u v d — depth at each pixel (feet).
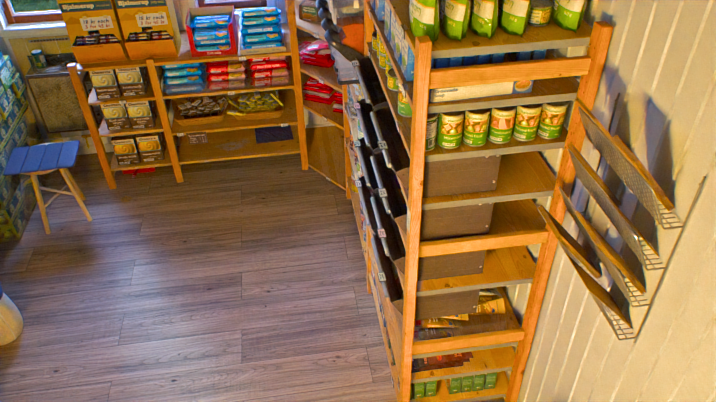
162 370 9.541
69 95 12.959
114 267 11.379
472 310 7.325
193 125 12.892
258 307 10.520
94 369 9.588
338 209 12.583
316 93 12.537
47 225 12.080
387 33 6.483
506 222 6.773
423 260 6.666
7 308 9.812
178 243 11.865
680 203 4.470
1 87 11.796
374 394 9.115
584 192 5.903
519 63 5.166
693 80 4.193
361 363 9.558
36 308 10.622
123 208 12.764
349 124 10.834
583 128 5.622
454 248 6.417
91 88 12.929
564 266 6.525
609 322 5.208
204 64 13.235
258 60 12.250
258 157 14.155
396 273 7.744
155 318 10.379
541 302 7.126
